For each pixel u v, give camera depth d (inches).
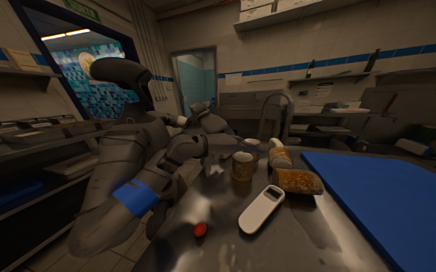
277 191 12.01
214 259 8.94
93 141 62.63
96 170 9.43
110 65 12.49
